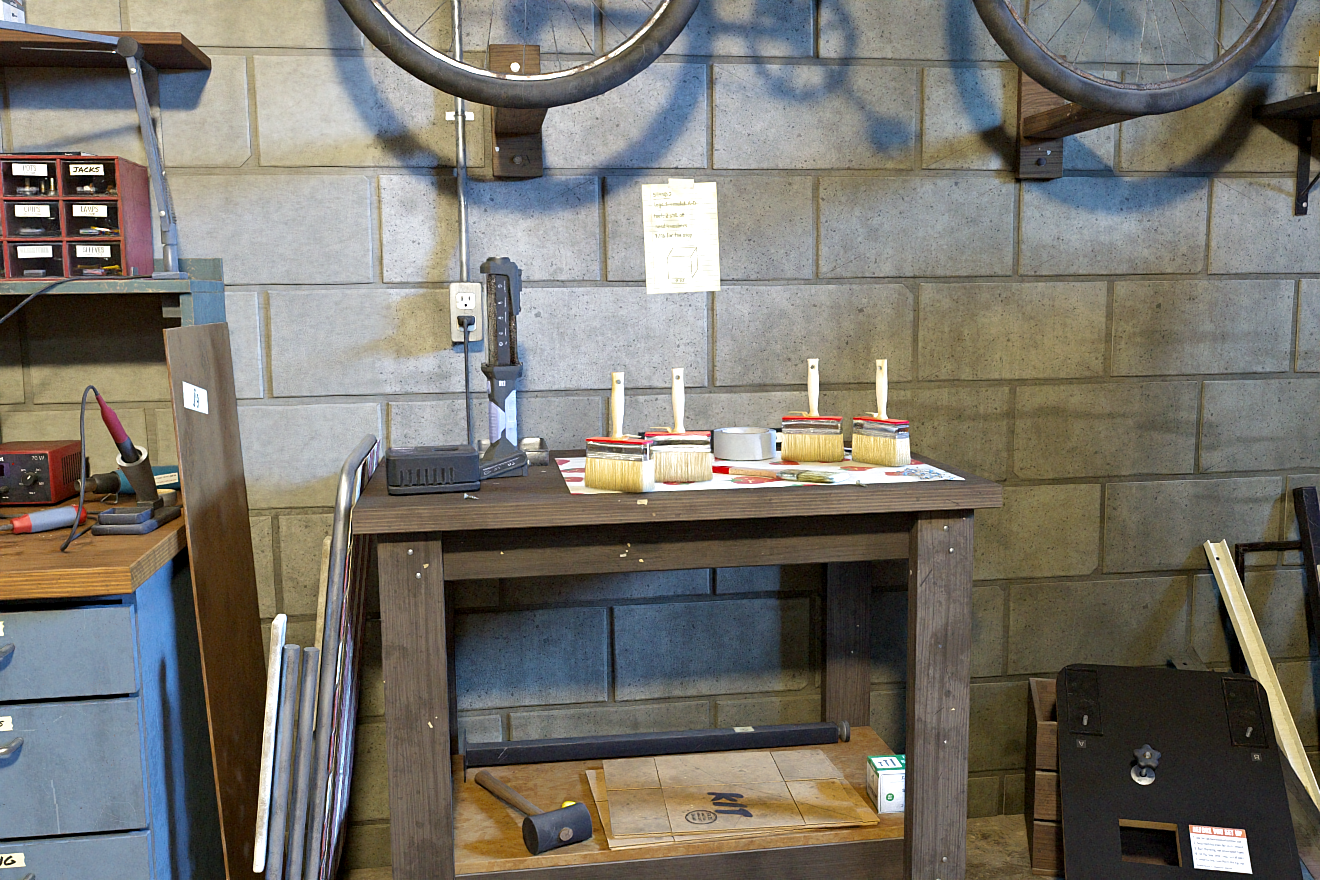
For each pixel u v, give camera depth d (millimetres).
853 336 2272
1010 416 2348
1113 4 2265
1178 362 2383
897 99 2226
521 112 1857
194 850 1785
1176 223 2342
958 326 2302
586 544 1752
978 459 2344
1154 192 2327
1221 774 2015
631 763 2115
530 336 2178
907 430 1934
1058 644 2423
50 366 2059
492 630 2239
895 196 2249
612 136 2154
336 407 2141
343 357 2132
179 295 1839
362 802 2244
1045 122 2158
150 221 2018
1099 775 2049
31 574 1458
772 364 2255
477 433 2187
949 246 2278
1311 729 2542
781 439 2194
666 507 1693
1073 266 2321
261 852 1628
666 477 1807
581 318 2188
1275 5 1945
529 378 2188
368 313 2129
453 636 2177
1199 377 2399
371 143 2092
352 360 2135
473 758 2127
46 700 1994
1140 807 1997
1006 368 2328
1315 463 2460
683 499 1695
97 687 1519
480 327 2114
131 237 1903
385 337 2139
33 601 1512
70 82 2005
